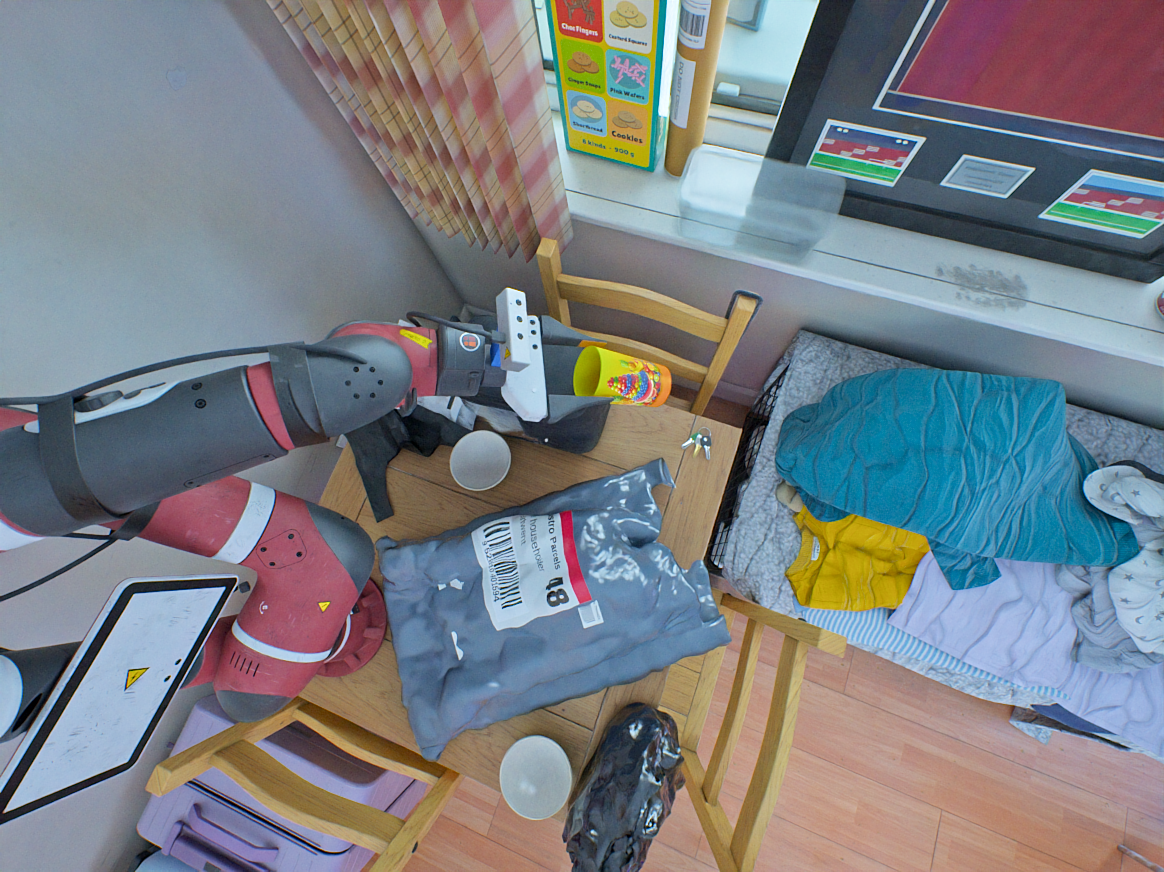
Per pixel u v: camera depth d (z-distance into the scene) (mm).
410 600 997
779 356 1423
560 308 1084
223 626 717
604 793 800
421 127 855
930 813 1485
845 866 1476
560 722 960
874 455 964
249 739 934
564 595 856
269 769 858
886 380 990
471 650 930
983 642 983
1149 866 1339
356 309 1323
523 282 1552
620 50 827
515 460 1091
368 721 996
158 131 768
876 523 996
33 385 721
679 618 951
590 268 1334
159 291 842
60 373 747
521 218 1009
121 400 407
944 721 1535
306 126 1008
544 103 789
